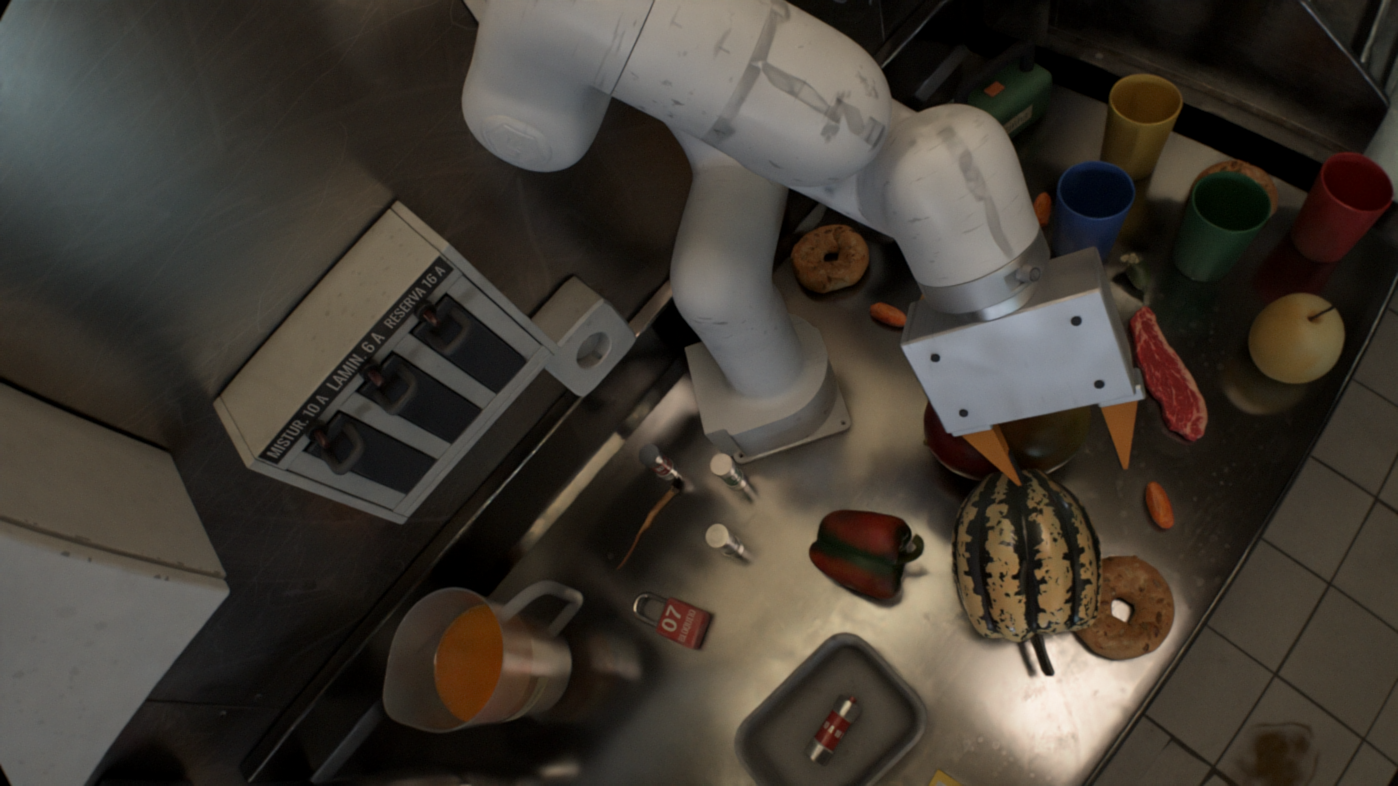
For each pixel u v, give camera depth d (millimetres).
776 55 311
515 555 766
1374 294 608
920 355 443
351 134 422
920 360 446
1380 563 1213
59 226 325
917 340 438
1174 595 569
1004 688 582
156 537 354
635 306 727
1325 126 662
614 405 759
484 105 360
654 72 311
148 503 372
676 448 768
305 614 619
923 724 546
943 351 436
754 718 588
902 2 768
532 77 334
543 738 681
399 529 652
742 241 512
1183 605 564
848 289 784
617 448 788
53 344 352
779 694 590
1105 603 560
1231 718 1203
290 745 666
